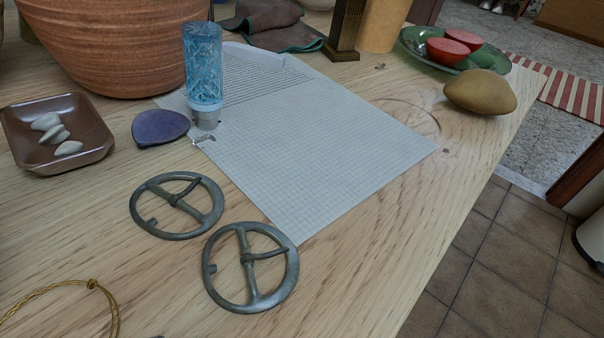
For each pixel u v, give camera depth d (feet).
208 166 0.939
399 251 0.818
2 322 0.581
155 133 0.962
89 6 0.808
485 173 1.098
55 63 1.215
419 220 0.903
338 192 0.933
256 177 0.930
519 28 11.519
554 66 9.214
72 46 0.892
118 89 1.031
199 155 0.967
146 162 0.917
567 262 4.107
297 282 0.720
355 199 0.923
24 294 0.623
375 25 1.608
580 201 4.636
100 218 0.766
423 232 0.874
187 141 1.004
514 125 1.363
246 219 0.824
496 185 5.014
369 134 1.162
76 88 1.121
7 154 0.867
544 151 5.910
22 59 1.204
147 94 1.091
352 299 0.709
